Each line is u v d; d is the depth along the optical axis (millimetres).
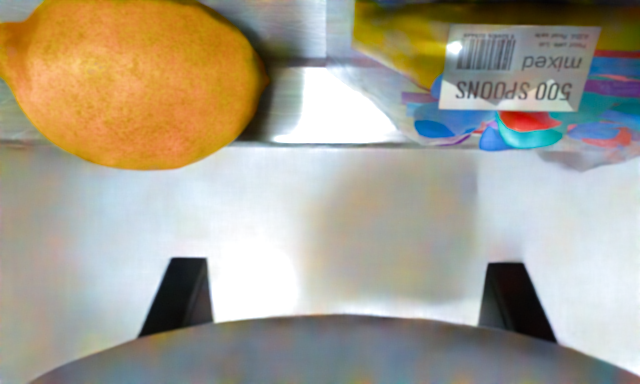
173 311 66
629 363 372
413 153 381
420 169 381
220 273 386
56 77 211
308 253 384
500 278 72
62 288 391
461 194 379
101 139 221
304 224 384
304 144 364
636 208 374
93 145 224
